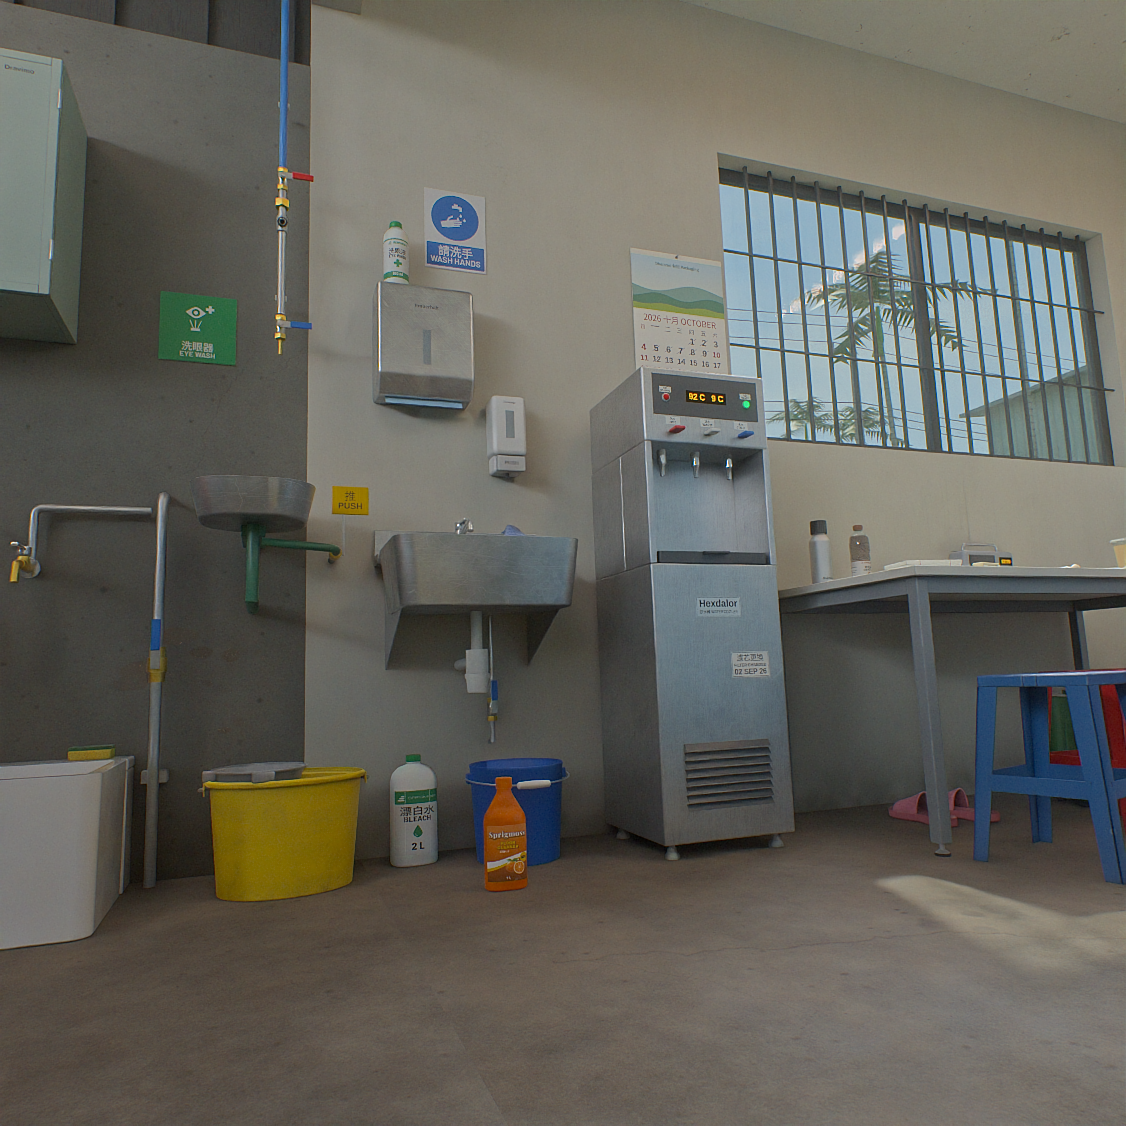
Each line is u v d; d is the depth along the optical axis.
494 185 2.724
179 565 2.233
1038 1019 1.115
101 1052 1.114
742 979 1.297
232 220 2.415
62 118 2.033
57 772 1.949
